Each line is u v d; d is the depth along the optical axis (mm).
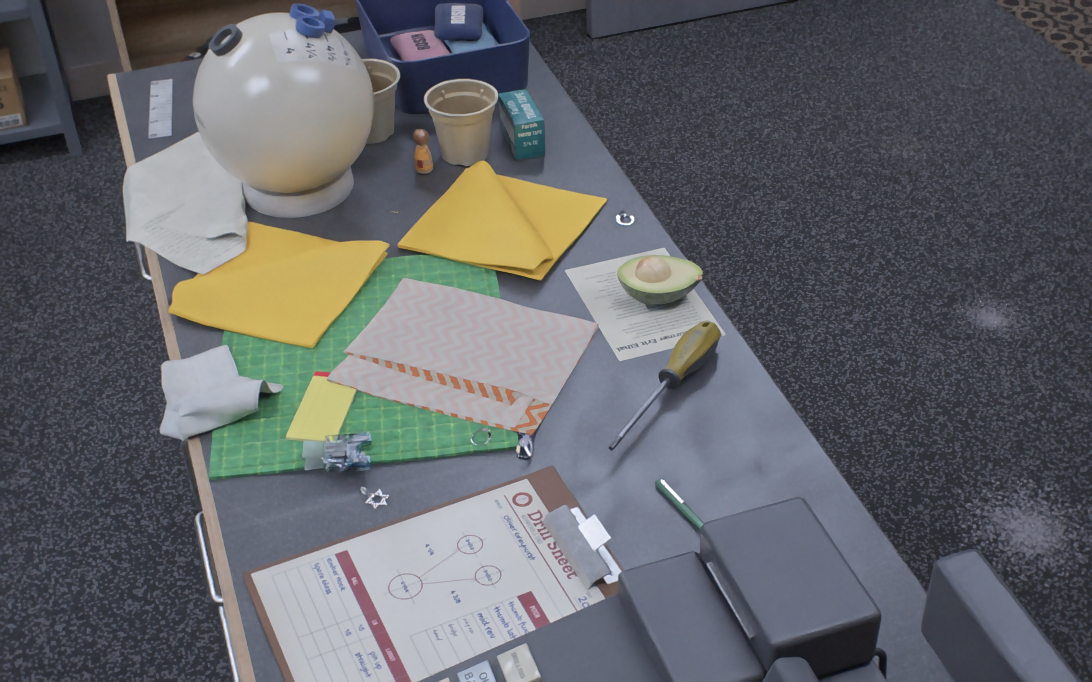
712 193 3520
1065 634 2453
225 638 1589
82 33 3840
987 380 2963
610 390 1520
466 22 2072
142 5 3838
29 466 2831
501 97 1891
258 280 1635
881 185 3530
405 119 1961
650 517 1376
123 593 2572
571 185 1825
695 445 1452
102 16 3830
